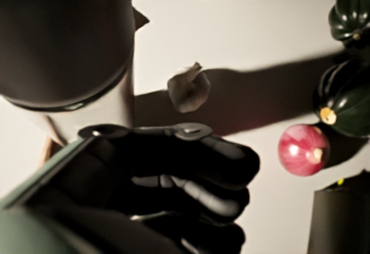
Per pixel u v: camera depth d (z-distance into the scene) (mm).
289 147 293
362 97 295
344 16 410
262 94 372
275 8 469
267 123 352
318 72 426
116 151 65
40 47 68
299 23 470
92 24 75
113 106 135
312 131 297
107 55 95
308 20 482
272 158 330
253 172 67
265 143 337
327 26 491
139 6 382
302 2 503
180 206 83
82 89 98
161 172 73
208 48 382
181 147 74
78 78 91
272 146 338
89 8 69
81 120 123
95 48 85
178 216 84
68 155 54
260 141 337
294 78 404
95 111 122
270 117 358
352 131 310
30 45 65
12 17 55
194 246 77
